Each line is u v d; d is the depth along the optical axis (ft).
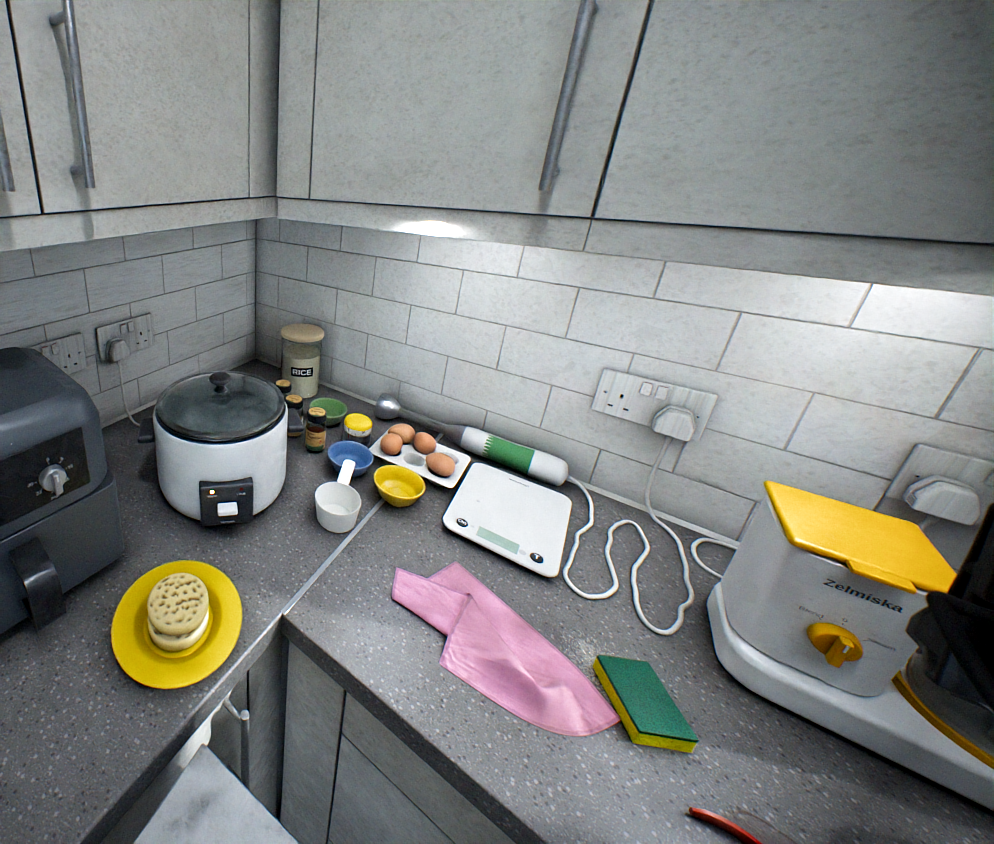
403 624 1.959
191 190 2.249
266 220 4.058
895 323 1.836
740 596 1.758
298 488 2.777
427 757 1.591
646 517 2.553
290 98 2.387
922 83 1.114
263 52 2.379
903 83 1.132
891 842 1.331
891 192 1.185
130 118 1.912
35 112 1.633
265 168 2.611
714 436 2.317
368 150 2.161
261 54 2.372
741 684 1.735
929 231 1.161
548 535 2.356
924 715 1.495
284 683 2.576
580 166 1.619
